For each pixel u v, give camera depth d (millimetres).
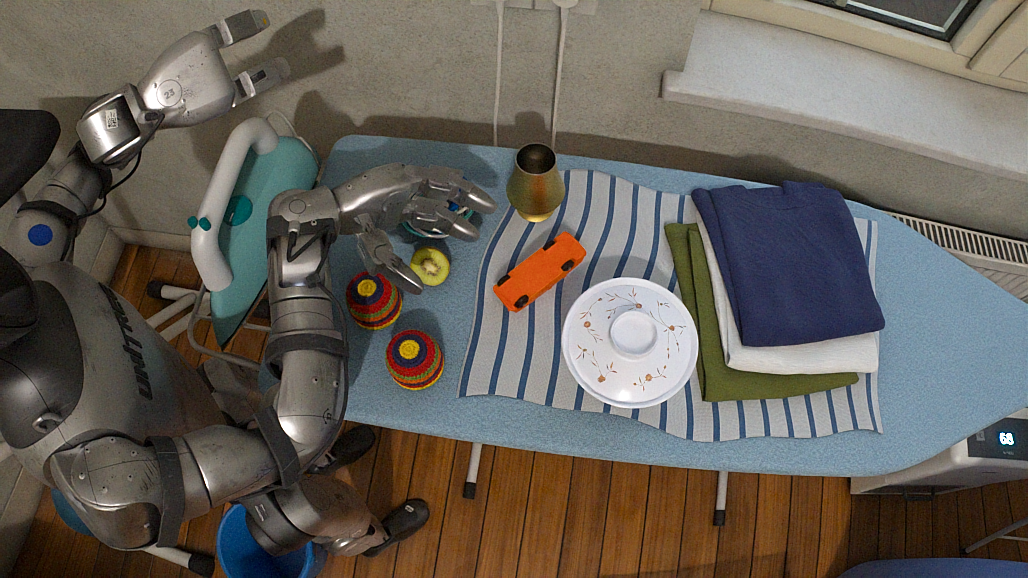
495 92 948
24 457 368
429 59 897
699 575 1322
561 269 661
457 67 906
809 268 669
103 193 579
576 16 779
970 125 815
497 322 674
